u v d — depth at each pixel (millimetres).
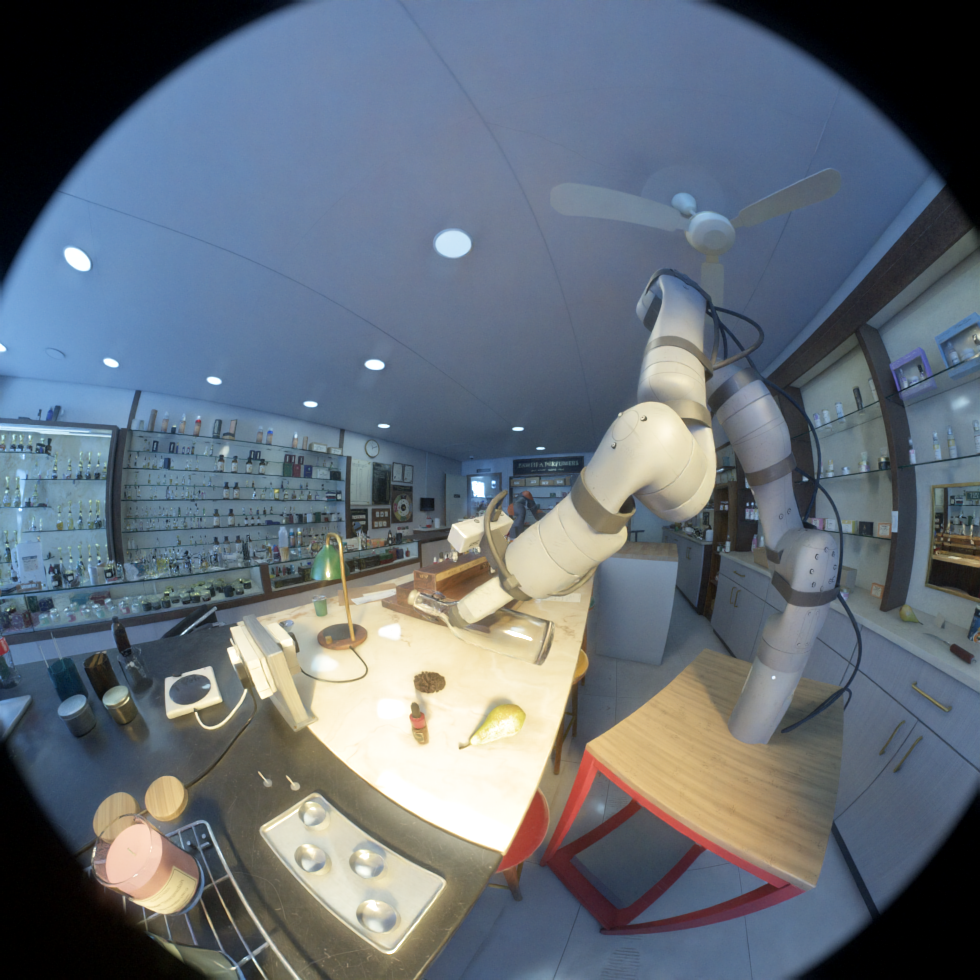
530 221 608
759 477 210
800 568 154
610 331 1401
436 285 1019
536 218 588
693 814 86
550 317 1333
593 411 3015
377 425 3407
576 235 662
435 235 666
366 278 851
